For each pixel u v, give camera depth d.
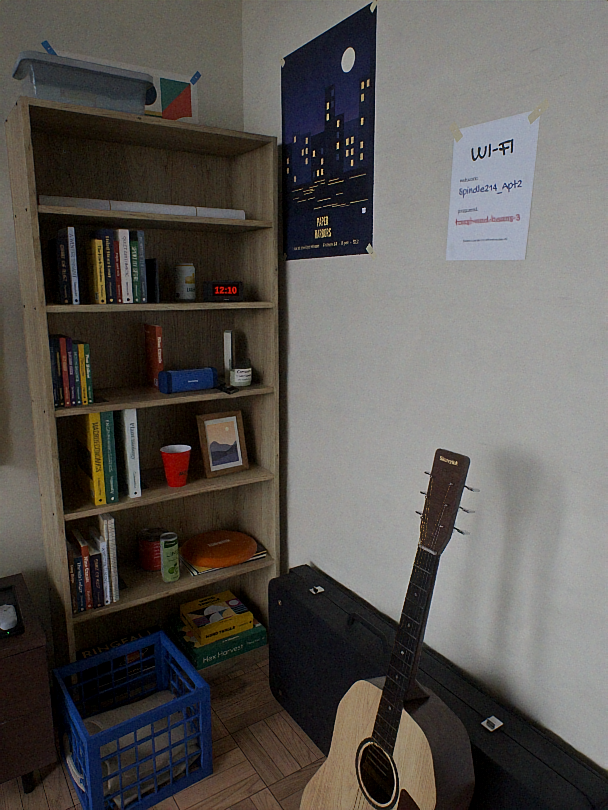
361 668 1.499
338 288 1.702
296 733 1.801
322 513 1.906
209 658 1.992
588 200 1.054
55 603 1.831
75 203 1.615
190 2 1.885
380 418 1.608
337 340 1.734
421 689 1.121
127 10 1.787
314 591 1.773
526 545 1.249
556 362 1.143
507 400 1.249
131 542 2.061
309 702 1.746
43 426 1.649
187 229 1.927
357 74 1.531
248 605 2.301
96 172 1.789
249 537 2.141
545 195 1.124
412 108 1.385
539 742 1.202
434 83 1.321
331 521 1.867
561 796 1.076
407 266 1.456
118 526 2.024
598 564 1.116
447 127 1.304
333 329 1.744
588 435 1.104
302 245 1.830
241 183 1.976
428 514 1.105
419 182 1.392
